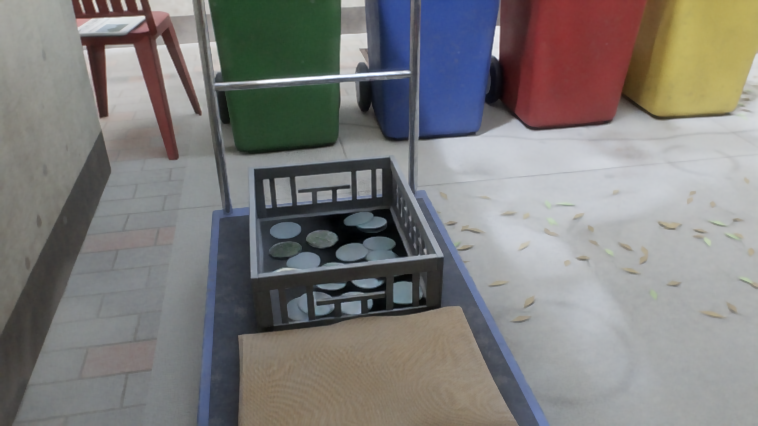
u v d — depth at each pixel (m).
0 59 1.318
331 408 0.951
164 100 2.186
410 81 1.496
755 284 1.575
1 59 1.323
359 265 1.108
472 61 2.216
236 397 1.042
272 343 1.076
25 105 1.435
